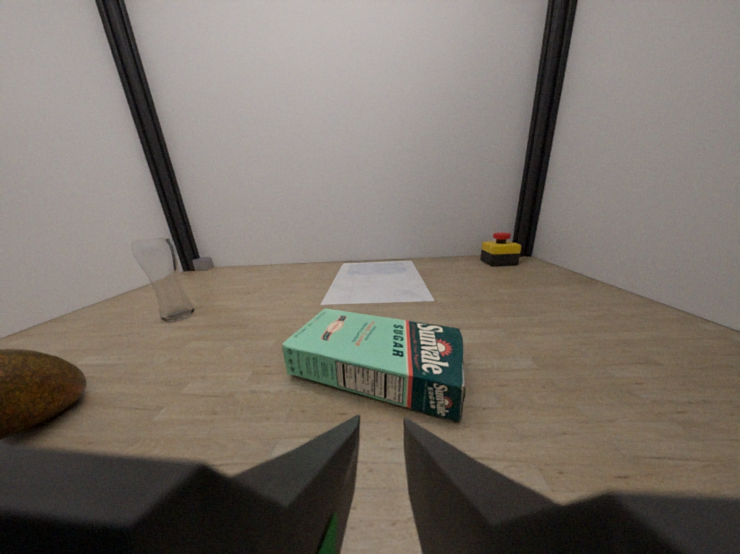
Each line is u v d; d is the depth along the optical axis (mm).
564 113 518
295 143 621
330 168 637
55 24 442
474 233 677
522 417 186
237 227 707
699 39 295
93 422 205
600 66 429
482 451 163
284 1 522
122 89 562
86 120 489
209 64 570
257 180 658
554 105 531
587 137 464
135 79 557
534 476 147
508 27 518
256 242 720
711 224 293
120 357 299
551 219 572
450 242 689
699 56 296
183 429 194
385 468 157
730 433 163
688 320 303
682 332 279
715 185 288
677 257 329
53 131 437
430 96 570
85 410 218
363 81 567
